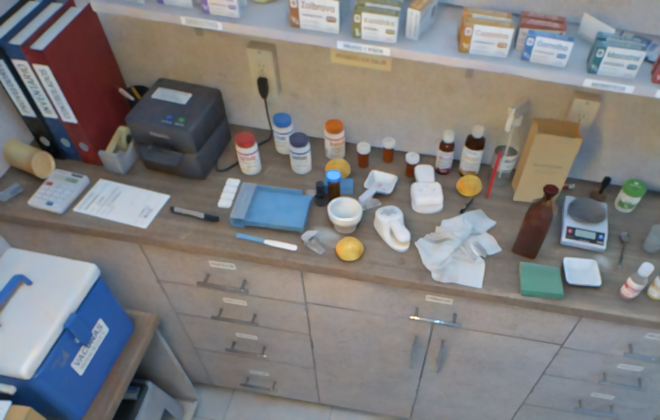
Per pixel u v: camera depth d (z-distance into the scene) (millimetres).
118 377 1337
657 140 1311
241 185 1333
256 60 1257
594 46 991
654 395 1496
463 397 1697
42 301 1132
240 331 1552
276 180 1353
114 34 1295
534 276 1218
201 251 1230
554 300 1201
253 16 1030
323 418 2007
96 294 1221
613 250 1302
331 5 973
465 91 1280
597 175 1427
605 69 992
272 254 1216
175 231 1234
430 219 1315
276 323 1480
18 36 1120
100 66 1264
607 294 1222
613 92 1225
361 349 1532
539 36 969
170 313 1525
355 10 972
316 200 1296
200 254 1258
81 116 1228
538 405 1662
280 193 1310
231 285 1352
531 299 1198
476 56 1008
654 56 1034
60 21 1163
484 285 1211
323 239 1253
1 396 1196
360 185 1365
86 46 1205
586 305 1200
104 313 1266
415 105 1333
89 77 1233
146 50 1318
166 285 1400
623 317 1195
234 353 1682
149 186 1308
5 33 1123
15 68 1132
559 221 1344
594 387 1510
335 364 1639
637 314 1196
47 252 1353
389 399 1799
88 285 1186
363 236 1267
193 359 1769
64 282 1163
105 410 1286
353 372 1666
